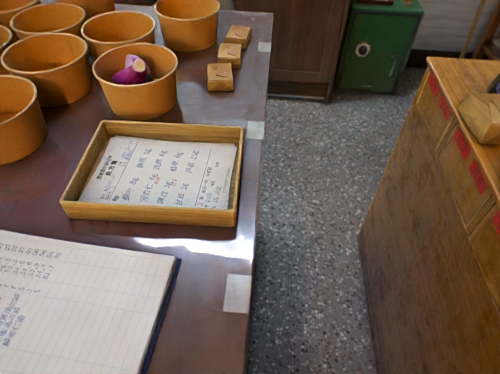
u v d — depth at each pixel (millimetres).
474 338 737
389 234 1265
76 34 761
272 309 1440
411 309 1043
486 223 727
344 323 1407
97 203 480
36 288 422
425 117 1046
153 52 703
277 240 1660
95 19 772
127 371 364
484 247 728
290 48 2138
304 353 1330
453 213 853
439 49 2614
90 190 528
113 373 363
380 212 1379
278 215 1758
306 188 1880
